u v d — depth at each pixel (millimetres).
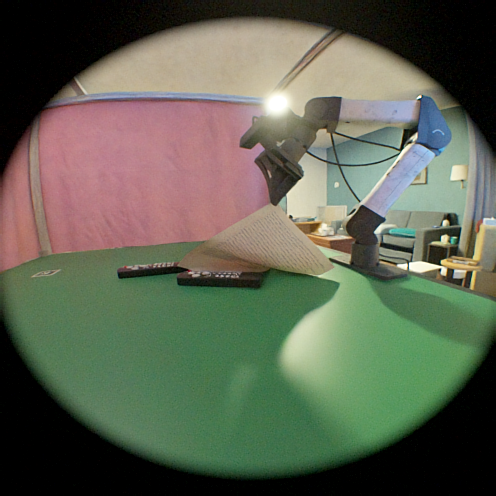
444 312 296
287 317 318
